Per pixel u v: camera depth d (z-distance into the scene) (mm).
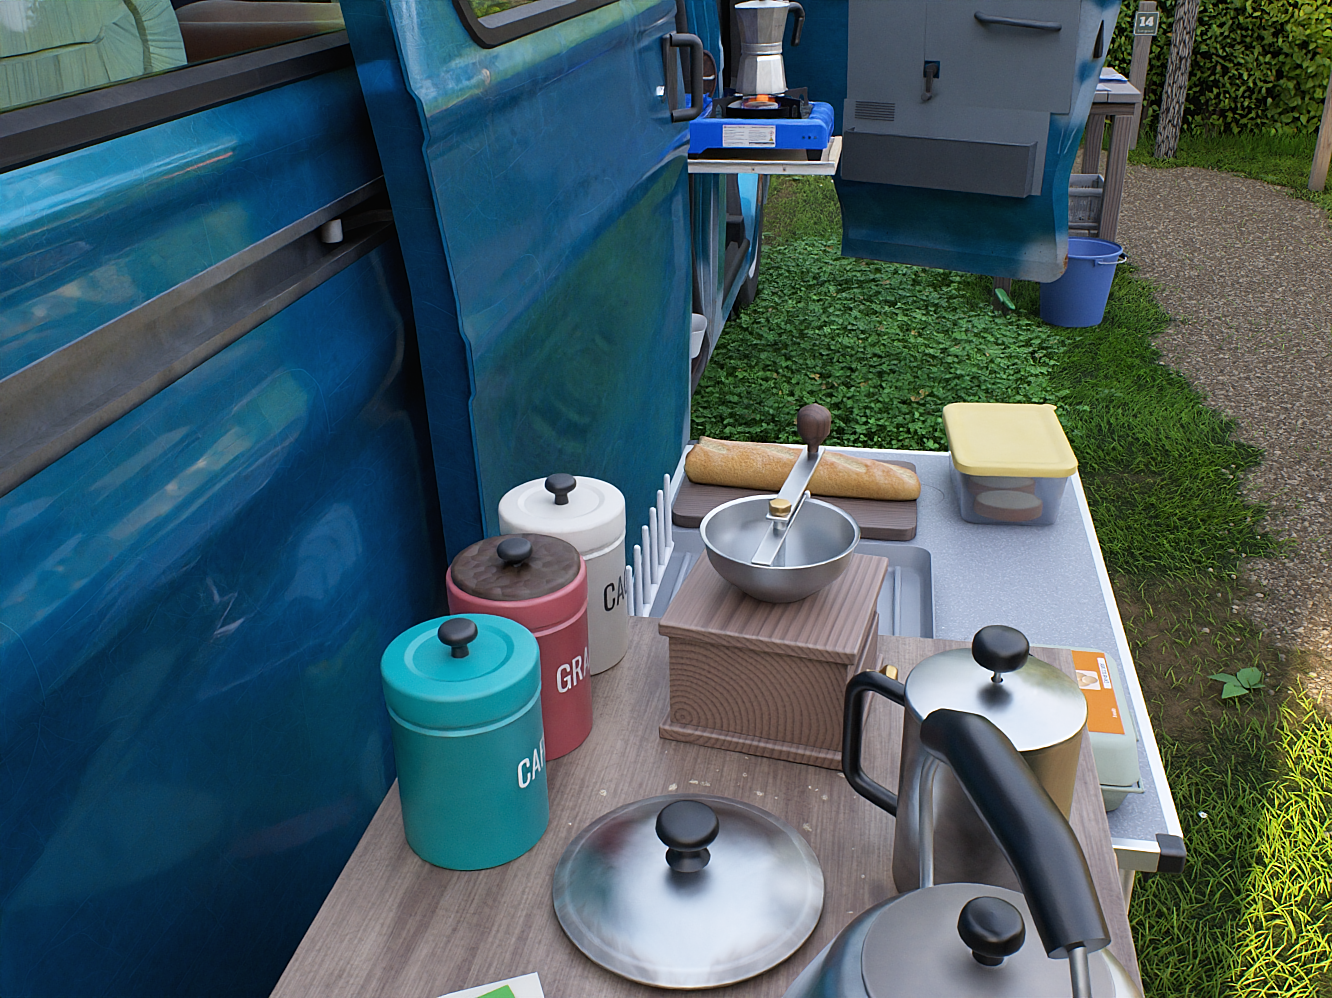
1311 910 1856
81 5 1175
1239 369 3931
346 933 641
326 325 975
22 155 652
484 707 635
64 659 669
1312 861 1949
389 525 1112
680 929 615
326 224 1015
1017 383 3628
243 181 868
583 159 1417
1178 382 3839
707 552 760
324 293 974
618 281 1632
